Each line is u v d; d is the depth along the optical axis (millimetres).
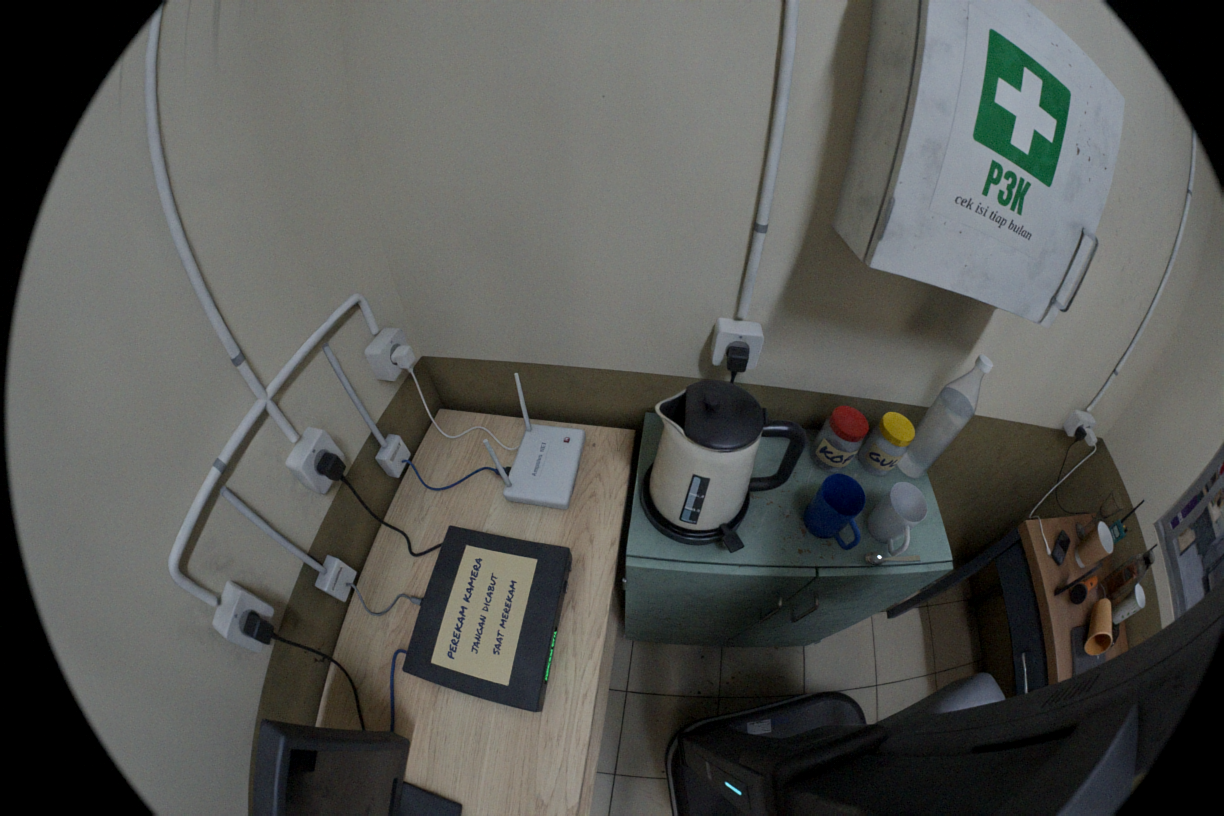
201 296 217
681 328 626
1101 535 467
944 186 266
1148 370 388
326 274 430
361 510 569
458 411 819
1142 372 404
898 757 204
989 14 95
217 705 172
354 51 277
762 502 641
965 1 99
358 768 207
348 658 439
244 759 164
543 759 383
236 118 173
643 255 536
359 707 384
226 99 142
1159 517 300
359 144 400
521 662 447
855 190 370
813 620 783
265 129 226
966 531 1074
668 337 642
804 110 346
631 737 930
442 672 421
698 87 348
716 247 512
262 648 294
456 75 339
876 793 148
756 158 407
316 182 353
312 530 443
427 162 436
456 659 438
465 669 429
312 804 122
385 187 462
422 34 282
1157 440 353
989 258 304
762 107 355
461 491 683
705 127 387
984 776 86
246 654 261
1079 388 528
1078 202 196
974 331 520
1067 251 249
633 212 488
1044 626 449
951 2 109
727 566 565
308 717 335
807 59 293
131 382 141
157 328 169
